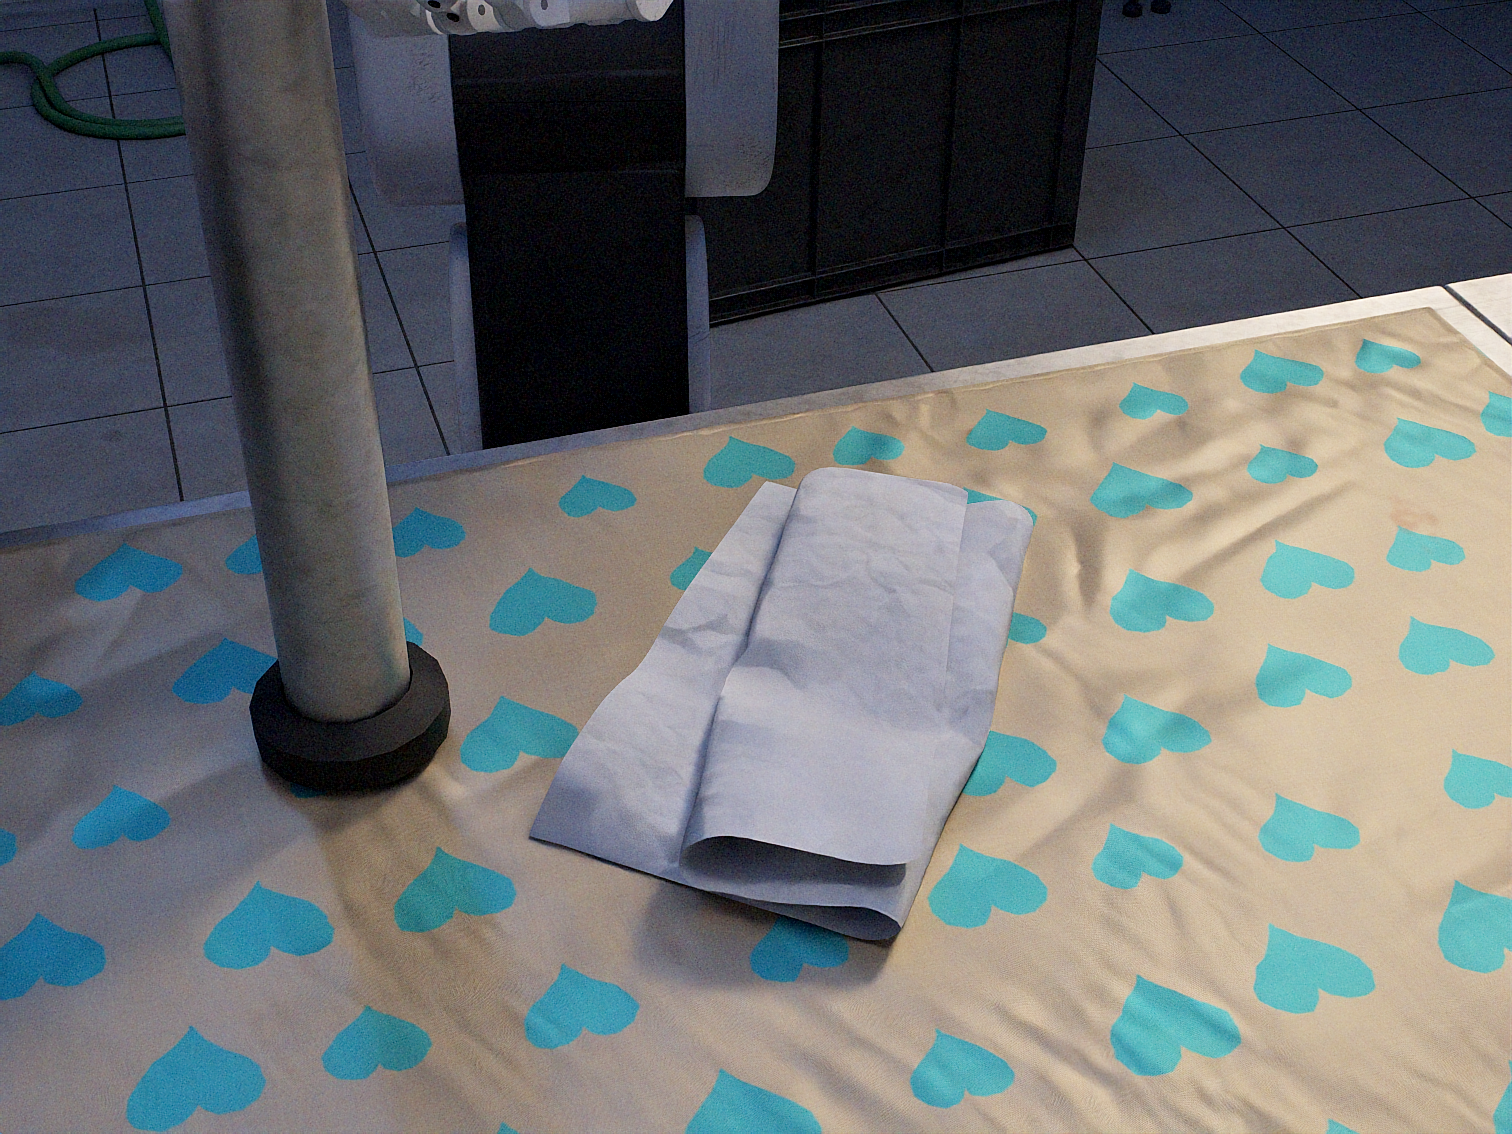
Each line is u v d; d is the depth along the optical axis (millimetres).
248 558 702
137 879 582
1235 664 662
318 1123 516
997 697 648
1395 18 3367
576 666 658
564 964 559
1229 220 2803
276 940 564
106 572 695
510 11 561
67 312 2578
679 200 1000
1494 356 816
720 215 2481
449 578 694
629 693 636
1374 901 580
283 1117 517
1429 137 3014
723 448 758
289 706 610
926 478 744
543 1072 529
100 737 629
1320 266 2703
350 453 551
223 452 2334
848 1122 518
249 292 515
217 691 647
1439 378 801
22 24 3293
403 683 612
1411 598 690
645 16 593
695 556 705
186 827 599
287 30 476
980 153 2591
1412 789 617
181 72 485
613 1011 546
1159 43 3277
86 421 2382
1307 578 699
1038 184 2660
